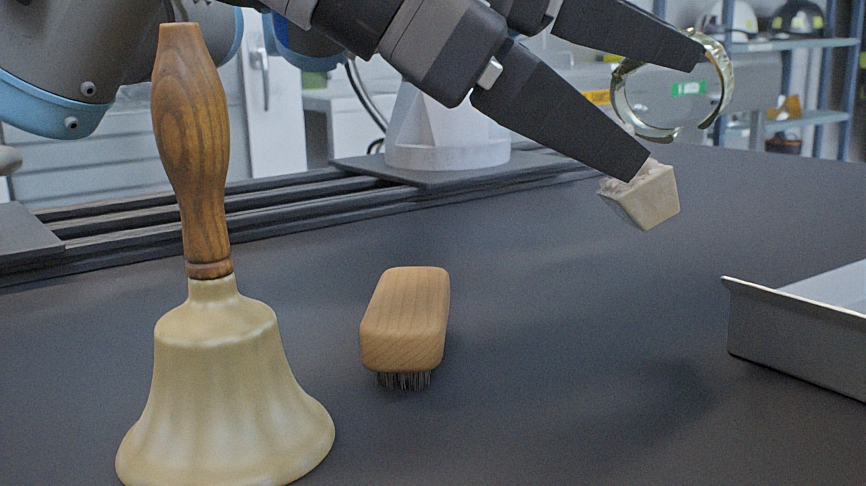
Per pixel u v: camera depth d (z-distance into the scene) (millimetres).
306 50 547
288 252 570
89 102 341
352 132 1704
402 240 594
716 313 427
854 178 776
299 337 410
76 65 326
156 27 362
